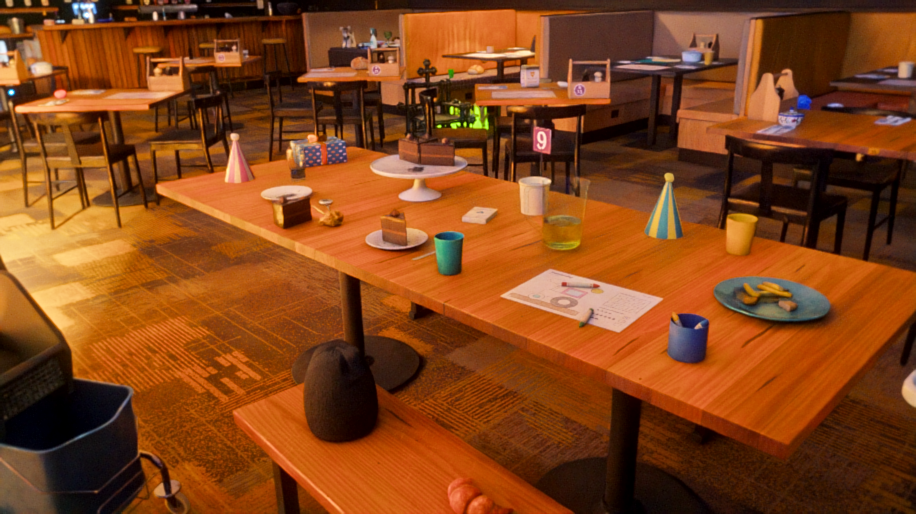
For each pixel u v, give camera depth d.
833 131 3.341
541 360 2.832
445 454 1.532
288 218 2.091
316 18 9.451
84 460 1.712
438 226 2.088
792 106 3.704
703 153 5.872
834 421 2.402
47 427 1.999
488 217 2.116
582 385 2.648
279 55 11.327
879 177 3.615
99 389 1.927
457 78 8.277
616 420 1.847
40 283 3.688
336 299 3.431
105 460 1.762
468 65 8.826
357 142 6.431
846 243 4.053
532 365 2.795
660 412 2.471
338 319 3.220
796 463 2.194
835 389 1.210
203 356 2.911
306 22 9.395
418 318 3.216
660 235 1.954
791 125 3.461
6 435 1.878
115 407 1.930
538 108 4.170
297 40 11.487
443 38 8.428
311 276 3.716
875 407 2.477
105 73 9.588
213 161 6.339
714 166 5.832
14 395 1.740
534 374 2.730
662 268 1.746
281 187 2.468
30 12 10.845
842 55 6.555
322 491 1.425
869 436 2.319
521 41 9.261
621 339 1.396
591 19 7.076
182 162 6.322
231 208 2.301
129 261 3.973
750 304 1.511
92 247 4.207
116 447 1.790
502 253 1.864
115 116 4.978
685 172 5.672
